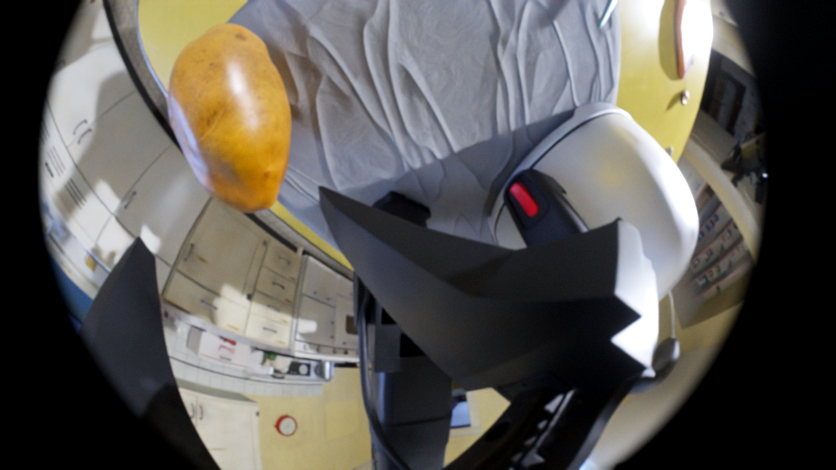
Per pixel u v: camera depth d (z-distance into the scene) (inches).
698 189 26.12
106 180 11.14
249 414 19.48
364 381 3.03
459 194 8.48
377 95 5.52
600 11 3.66
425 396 3.26
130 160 17.32
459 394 157.37
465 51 4.94
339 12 3.98
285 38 4.18
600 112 5.43
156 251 19.20
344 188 7.74
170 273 20.91
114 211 12.10
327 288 61.90
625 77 5.17
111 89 11.24
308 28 4.12
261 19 3.71
